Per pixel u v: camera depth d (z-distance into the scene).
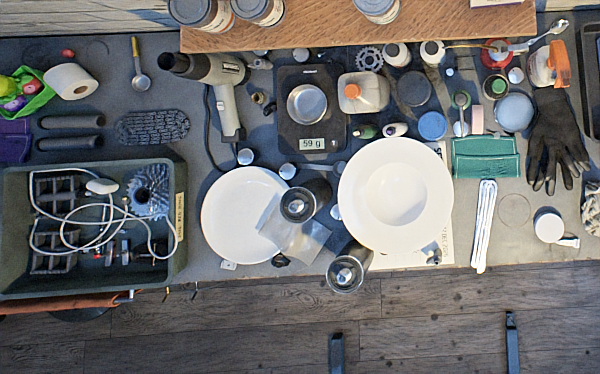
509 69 0.947
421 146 0.879
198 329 1.805
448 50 0.950
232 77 0.867
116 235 0.911
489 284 1.822
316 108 0.919
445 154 0.930
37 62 0.947
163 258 0.846
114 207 0.908
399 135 0.860
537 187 0.906
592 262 1.831
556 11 0.968
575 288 1.821
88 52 0.949
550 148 0.880
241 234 0.908
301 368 1.792
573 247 0.914
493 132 0.935
